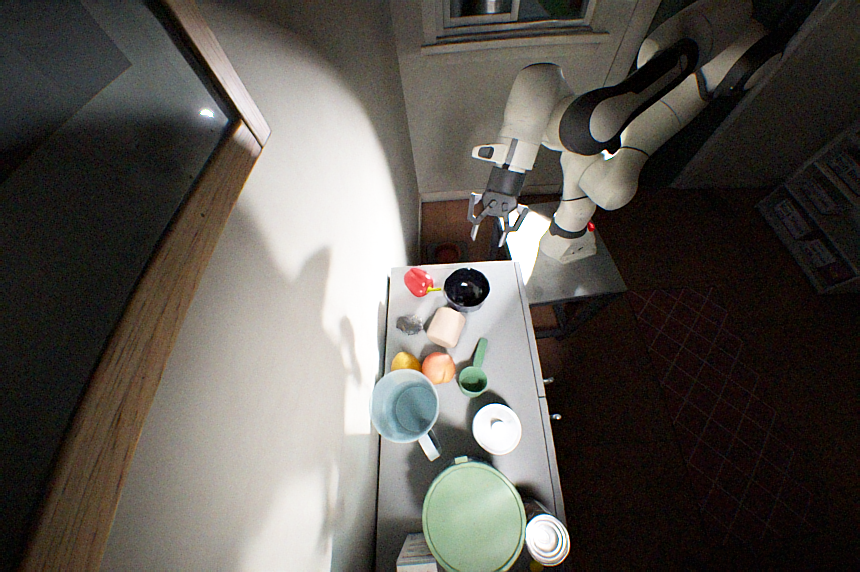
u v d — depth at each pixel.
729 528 0.990
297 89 0.317
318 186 0.373
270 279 0.262
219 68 0.169
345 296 0.461
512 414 0.527
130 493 0.126
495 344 0.657
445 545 0.373
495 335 0.667
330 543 0.341
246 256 0.229
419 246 1.733
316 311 0.355
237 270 0.218
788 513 0.978
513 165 0.484
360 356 0.522
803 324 1.339
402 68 1.226
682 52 0.351
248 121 0.200
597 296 0.915
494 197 0.551
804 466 1.049
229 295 0.208
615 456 1.177
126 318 0.115
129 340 0.115
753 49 0.391
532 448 0.546
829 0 0.867
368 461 0.527
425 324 0.699
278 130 0.279
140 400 0.118
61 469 0.086
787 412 1.159
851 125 1.323
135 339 0.118
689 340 1.372
